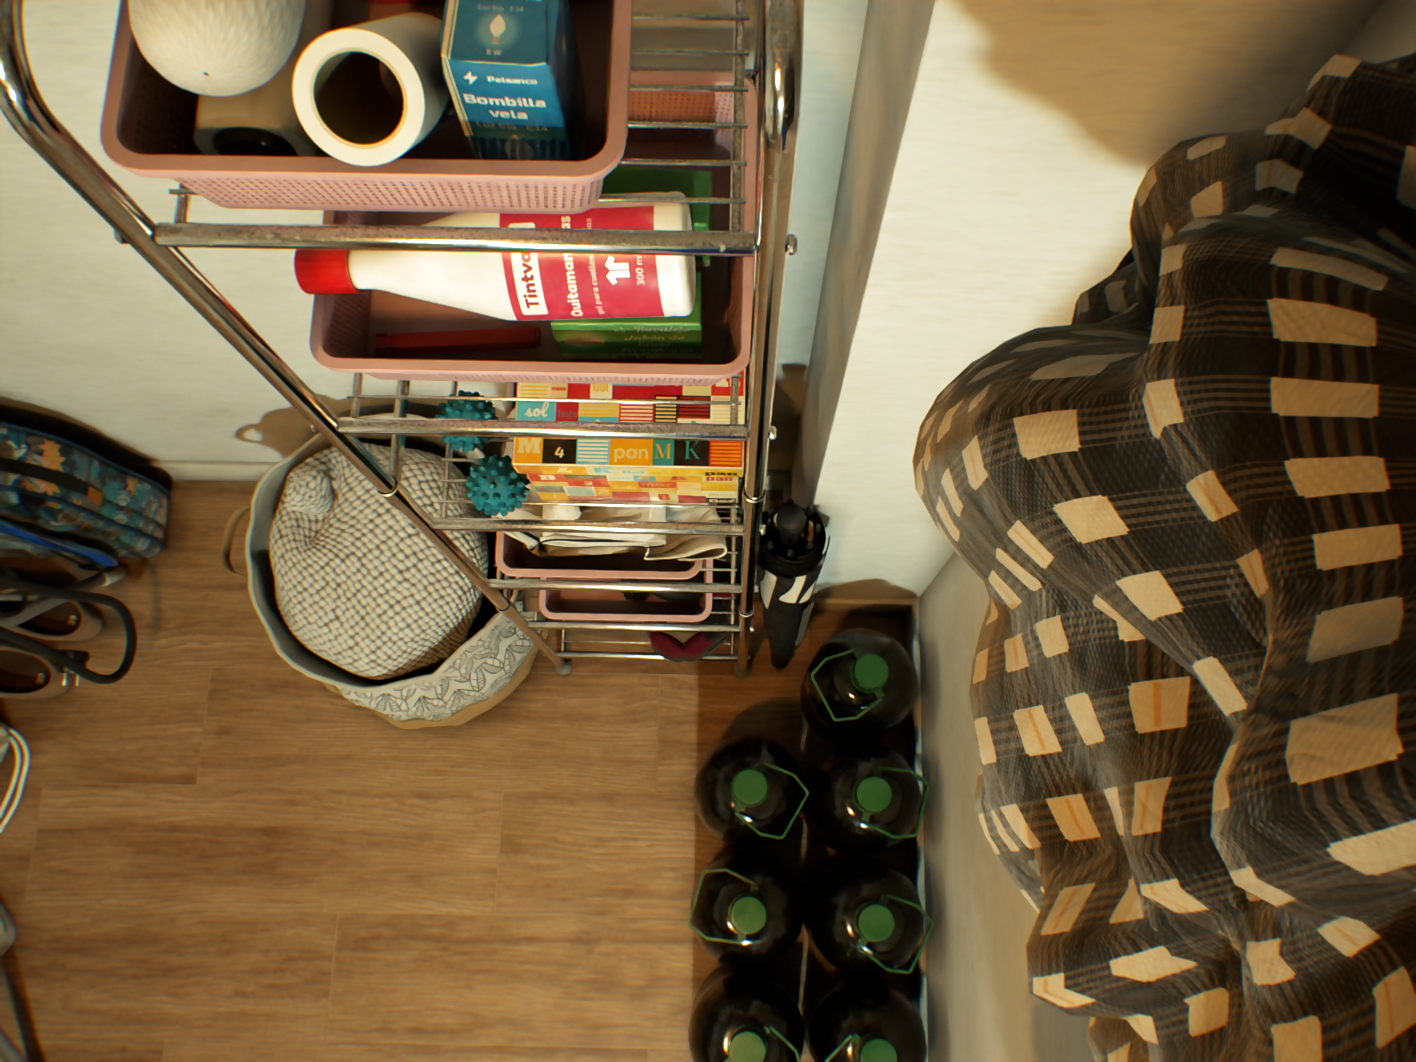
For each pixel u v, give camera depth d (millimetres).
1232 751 249
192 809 2031
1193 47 621
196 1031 1947
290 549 1671
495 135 541
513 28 496
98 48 989
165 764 2049
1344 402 246
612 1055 1938
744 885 1722
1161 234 351
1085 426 293
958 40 619
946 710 1750
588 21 612
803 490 1702
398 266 777
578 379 855
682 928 1985
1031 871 430
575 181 525
